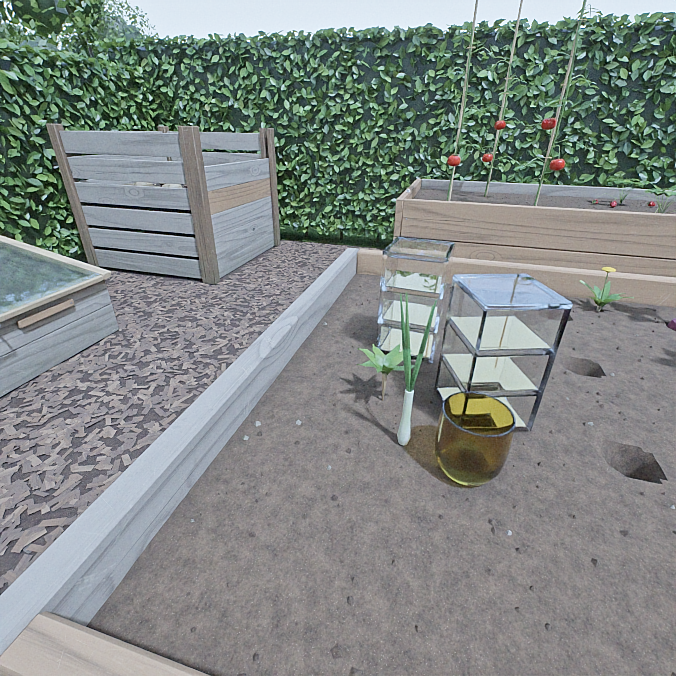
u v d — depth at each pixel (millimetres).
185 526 383
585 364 688
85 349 1664
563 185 2506
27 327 1408
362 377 623
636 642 304
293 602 326
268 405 556
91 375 1491
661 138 2339
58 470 1074
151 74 3031
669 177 2437
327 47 2629
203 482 433
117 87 2793
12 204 2217
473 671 286
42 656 239
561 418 540
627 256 1732
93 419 1263
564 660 293
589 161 2494
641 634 309
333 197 3056
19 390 1394
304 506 408
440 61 2478
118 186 2260
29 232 2349
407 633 307
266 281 2434
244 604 323
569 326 800
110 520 322
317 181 3058
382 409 551
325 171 2994
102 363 1562
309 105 2809
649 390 606
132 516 341
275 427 517
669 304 901
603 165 2492
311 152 2954
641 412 556
